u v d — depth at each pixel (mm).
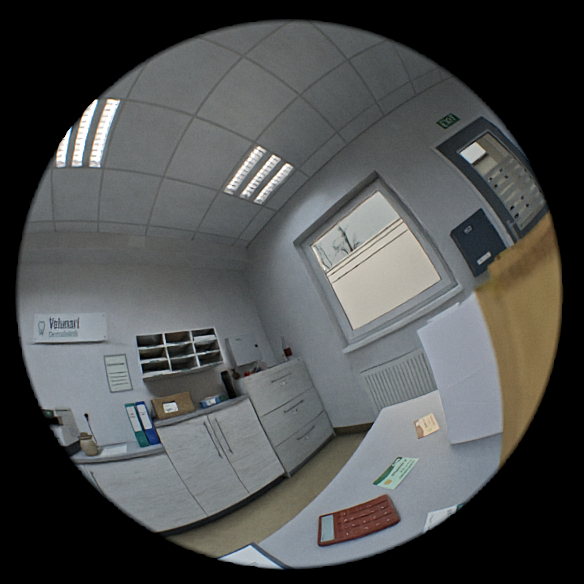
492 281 85
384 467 229
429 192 1102
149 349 1135
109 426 705
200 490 643
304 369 1917
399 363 1254
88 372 794
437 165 994
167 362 1211
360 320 1721
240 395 1449
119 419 812
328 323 1807
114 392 905
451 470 113
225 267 2470
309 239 2070
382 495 146
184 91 580
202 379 1564
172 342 1529
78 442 342
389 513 99
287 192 1993
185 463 726
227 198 1743
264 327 2422
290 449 1273
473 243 835
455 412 183
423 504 84
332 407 1750
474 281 921
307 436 1455
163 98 545
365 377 1447
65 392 519
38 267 558
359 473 248
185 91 584
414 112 962
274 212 2230
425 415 327
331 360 1780
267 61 556
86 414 580
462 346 190
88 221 964
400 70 576
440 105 720
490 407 128
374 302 1628
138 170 958
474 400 157
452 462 128
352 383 1618
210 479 745
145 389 1132
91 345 917
